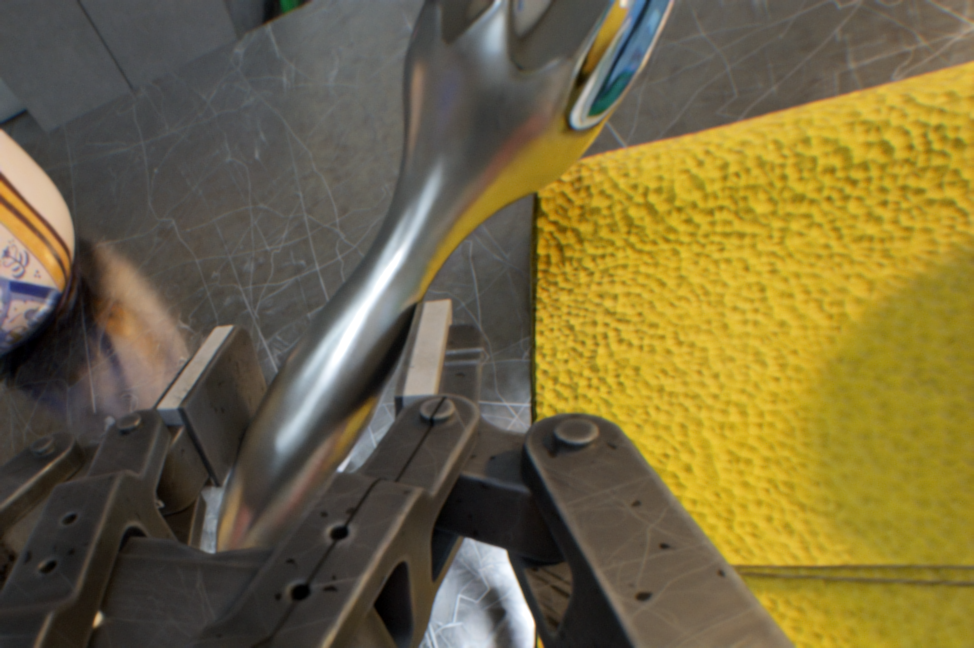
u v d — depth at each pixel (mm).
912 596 100
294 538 55
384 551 51
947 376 101
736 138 116
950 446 99
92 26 1191
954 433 99
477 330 93
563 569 72
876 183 109
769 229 117
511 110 76
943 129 103
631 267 129
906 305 106
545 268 140
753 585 111
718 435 114
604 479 56
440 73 77
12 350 250
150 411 94
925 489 99
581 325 133
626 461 57
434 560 79
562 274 138
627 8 70
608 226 129
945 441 99
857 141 108
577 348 133
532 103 74
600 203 129
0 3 1157
